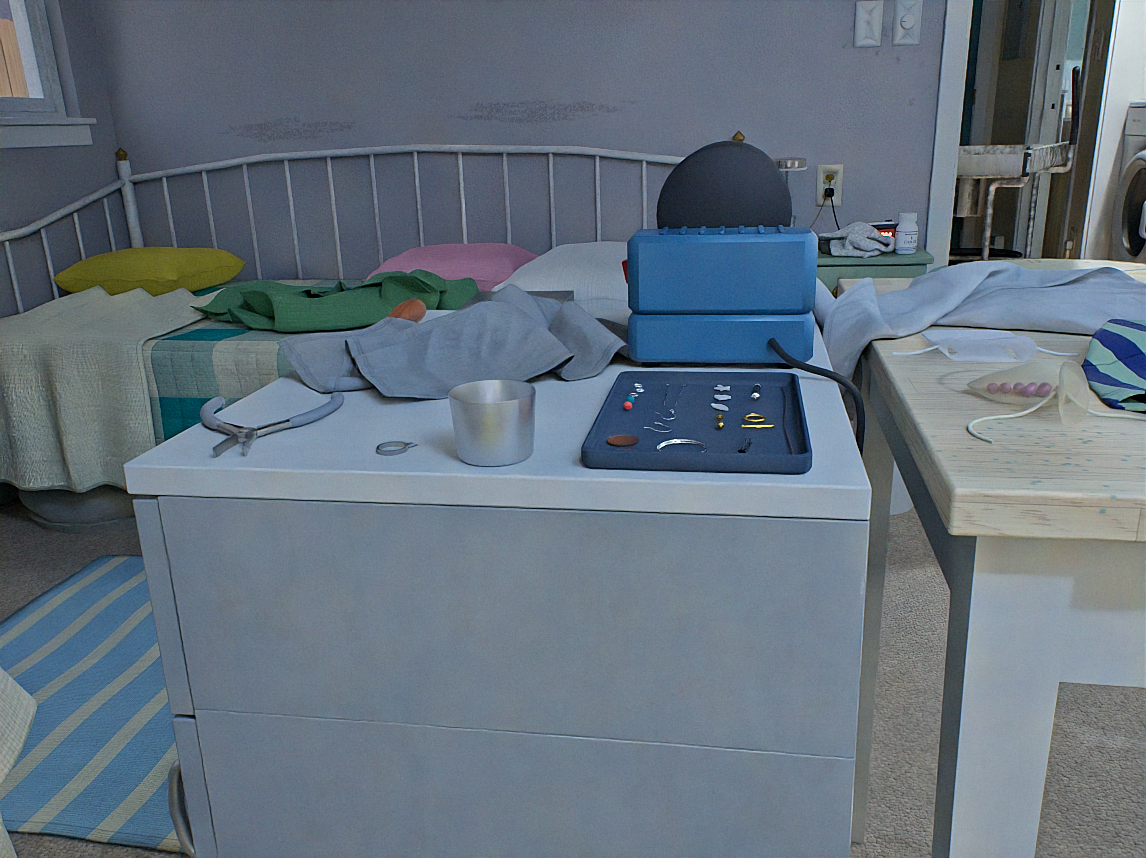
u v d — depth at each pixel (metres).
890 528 2.312
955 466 0.540
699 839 0.602
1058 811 1.376
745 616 0.550
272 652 0.613
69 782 1.499
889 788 1.429
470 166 2.942
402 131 2.945
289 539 0.586
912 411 0.642
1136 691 1.649
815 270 0.732
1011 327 0.856
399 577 0.581
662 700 0.576
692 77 2.760
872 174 2.759
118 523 2.429
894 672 1.721
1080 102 4.360
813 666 0.553
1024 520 0.507
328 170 2.985
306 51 2.920
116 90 3.057
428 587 0.580
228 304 2.379
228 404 2.158
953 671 0.590
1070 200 4.482
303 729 0.628
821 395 0.684
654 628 0.563
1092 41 4.276
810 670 0.554
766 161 0.773
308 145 3.007
